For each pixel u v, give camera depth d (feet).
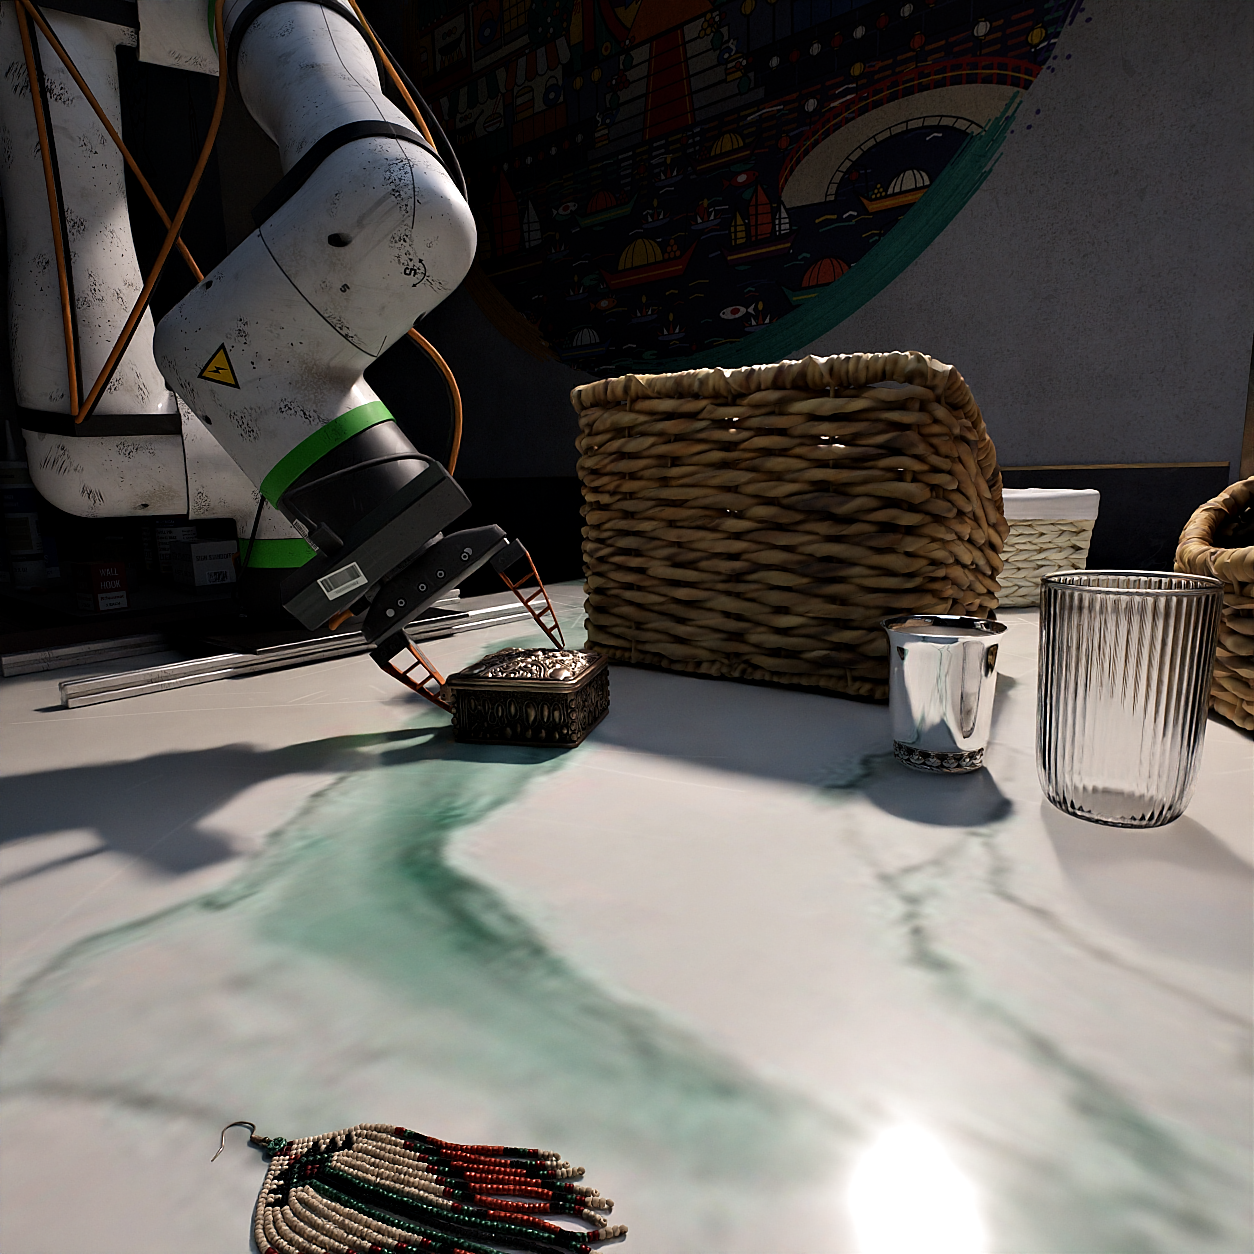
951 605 2.139
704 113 6.283
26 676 2.720
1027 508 3.387
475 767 1.764
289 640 2.747
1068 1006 0.943
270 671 2.701
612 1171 0.737
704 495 2.353
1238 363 4.419
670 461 2.405
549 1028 0.929
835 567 2.141
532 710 1.871
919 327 5.478
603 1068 0.864
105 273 2.490
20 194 2.367
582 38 6.926
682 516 2.398
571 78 7.065
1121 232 4.671
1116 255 4.703
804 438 2.152
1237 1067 0.842
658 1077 0.849
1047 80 4.795
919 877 1.246
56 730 2.110
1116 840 1.350
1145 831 1.379
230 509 2.884
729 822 1.457
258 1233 0.678
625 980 1.012
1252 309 4.348
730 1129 0.780
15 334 2.483
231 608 5.612
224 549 5.793
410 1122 0.799
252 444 1.796
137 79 9.864
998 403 5.229
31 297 2.435
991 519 2.334
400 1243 0.665
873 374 2.014
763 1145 0.761
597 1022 0.937
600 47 6.820
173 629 3.017
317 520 1.836
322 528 1.634
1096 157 4.695
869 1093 0.820
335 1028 0.938
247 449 1.808
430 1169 0.736
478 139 7.907
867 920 1.132
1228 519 2.449
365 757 1.845
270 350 1.750
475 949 1.087
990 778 1.628
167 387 10.617
